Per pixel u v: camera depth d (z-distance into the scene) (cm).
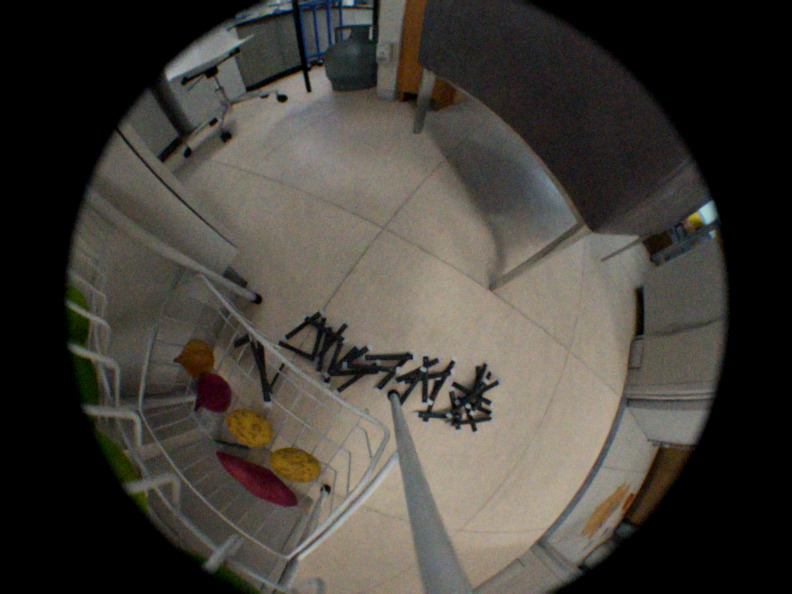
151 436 9.8
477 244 46.9
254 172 49.9
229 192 47.5
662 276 33.4
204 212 20.0
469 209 49.6
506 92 15.0
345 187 48.7
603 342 43.6
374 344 39.8
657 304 35.0
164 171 9.2
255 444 17.7
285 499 16.1
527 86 11.3
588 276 48.9
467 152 57.1
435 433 36.0
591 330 44.2
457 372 39.4
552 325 43.5
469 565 21.5
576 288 47.1
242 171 50.1
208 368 20.7
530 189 55.5
